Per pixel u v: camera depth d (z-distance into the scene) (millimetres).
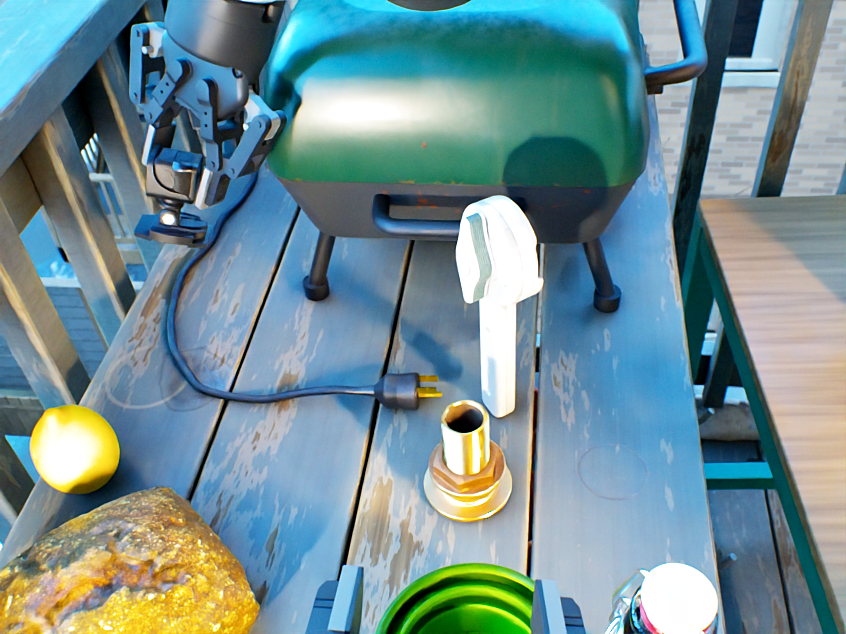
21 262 712
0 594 519
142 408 720
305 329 776
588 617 563
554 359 731
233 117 642
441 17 623
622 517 615
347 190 682
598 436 669
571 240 710
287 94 636
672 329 747
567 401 696
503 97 612
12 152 644
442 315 778
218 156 630
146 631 500
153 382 741
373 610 575
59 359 775
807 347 909
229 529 629
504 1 632
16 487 718
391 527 621
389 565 599
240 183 953
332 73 623
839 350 903
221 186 654
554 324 761
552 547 601
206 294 820
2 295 710
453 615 528
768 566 1491
